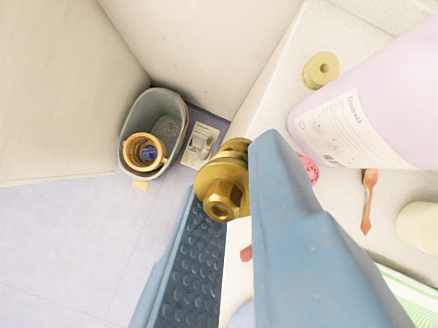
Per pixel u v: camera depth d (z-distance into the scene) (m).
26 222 1.023
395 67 0.098
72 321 1.080
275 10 0.275
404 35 0.102
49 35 0.369
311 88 0.228
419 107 0.096
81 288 1.066
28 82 0.369
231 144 0.080
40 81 0.390
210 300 0.053
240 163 0.055
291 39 0.225
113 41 0.538
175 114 0.964
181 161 1.024
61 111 0.469
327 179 0.241
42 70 0.384
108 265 1.060
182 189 1.039
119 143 0.751
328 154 0.193
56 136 0.486
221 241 0.070
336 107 0.143
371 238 0.250
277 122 0.232
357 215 0.246
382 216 0.248
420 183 0.246
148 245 1.059
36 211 1.020
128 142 0.732
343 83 0.136
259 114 0.231
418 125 0.101
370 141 0.136
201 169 0.060
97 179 1.018
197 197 0.069
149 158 0.822
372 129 0.126
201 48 0.447
